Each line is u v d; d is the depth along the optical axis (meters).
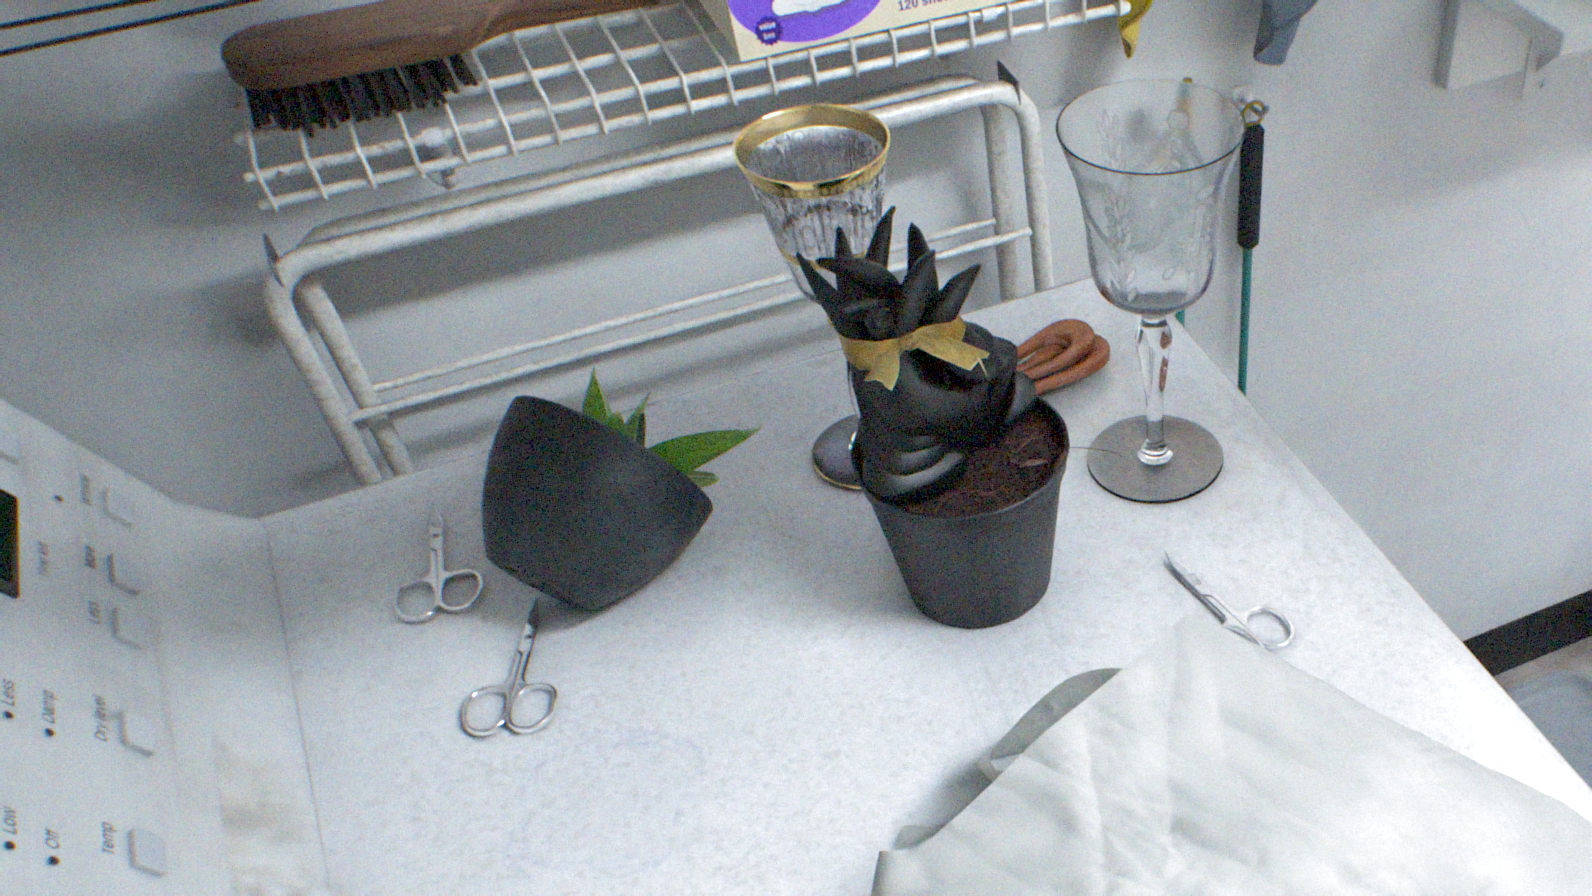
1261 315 1.340
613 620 0.767
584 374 1.074
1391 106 1.246
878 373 0.653
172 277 0.904
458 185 0.944
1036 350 0.892
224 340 0.943
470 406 1.050
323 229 0.885
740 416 0.876
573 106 0.845
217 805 0.657
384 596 0.779
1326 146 1.243
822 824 0.683
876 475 0.685
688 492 0.739
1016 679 0.740
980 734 0.717
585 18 0.911
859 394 0.681
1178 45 1.113
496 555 0.721
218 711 0.698
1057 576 0.788
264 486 1.021
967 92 0.991
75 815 0.582
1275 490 0.832
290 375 0.977
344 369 0.946
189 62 0.833
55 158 0.834
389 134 0.905
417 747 0.713
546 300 1.023
